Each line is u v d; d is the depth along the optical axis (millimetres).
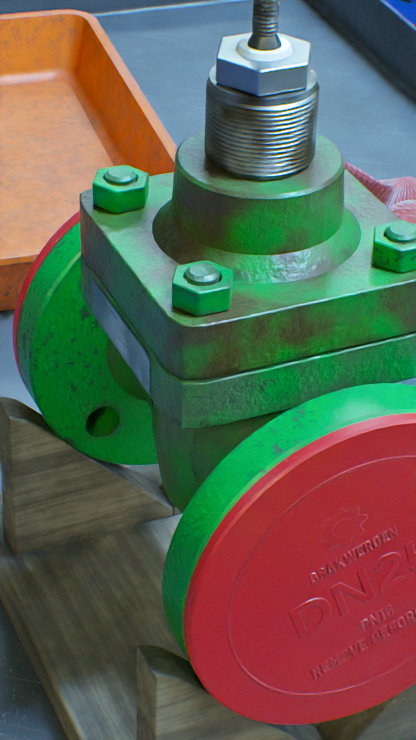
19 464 601
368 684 516
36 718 575
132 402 606
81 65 1020
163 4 1135
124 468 638
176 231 494
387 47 1049
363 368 494
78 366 586
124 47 1077
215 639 476
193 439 519
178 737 499
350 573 484
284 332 473
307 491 458
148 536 636
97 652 582
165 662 489
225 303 464
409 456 468
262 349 473
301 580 477
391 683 520
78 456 610
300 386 487
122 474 629
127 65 1053
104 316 519
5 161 932
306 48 475
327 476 458
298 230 480
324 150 497
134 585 612
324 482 459
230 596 468
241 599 471
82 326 578
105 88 970
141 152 902
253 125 470
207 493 465
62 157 937
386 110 1004
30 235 861
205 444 515
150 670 483
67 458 609
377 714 535
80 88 1013
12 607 606
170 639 588
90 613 599
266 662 490
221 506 459
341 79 1042
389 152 956
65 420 597
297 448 456
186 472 530
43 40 1022
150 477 667
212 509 461
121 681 570
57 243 572
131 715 557
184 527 470
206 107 481
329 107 1006
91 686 568
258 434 465
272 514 458
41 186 907
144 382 494
